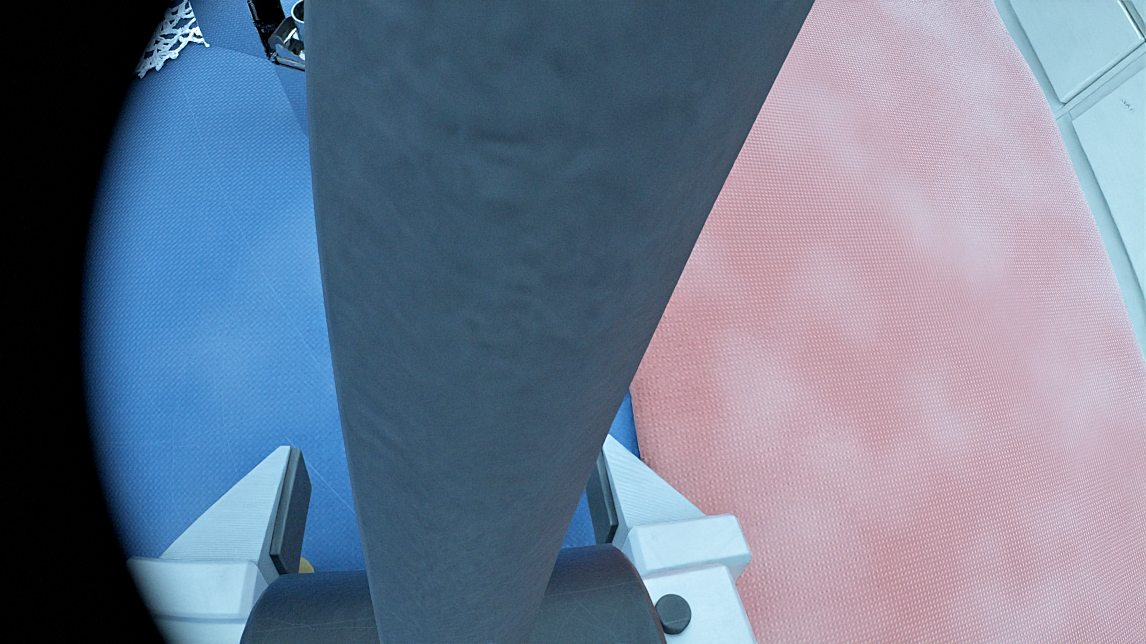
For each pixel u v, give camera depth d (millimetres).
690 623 82
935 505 192
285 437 135
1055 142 290
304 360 143
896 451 194
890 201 235
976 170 263
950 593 182
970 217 248
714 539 112
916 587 179
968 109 278
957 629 179
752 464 172
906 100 263
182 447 125
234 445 130
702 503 163
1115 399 241
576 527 153
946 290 228
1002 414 216
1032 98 298
